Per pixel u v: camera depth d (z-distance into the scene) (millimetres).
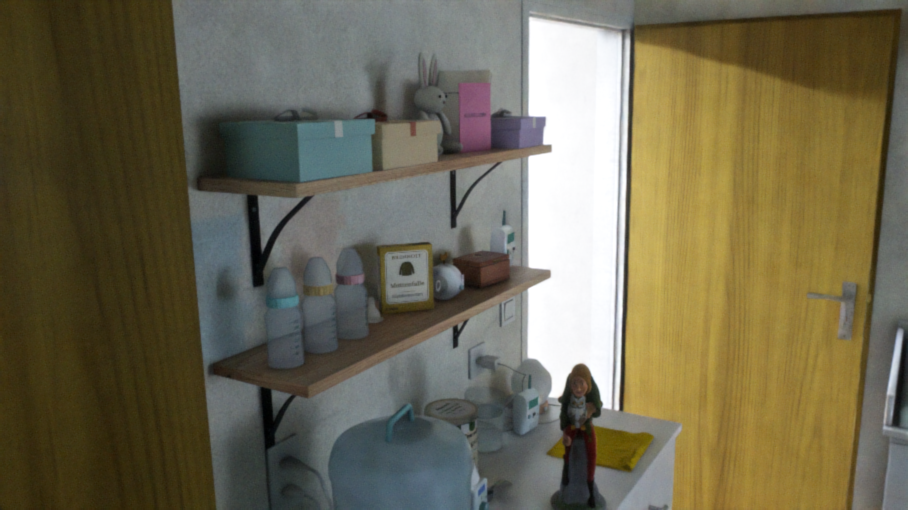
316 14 1476
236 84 1324
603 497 1692
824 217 2629
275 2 1383
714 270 2892
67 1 914
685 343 3013
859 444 2835
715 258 2882
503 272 1864
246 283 1389
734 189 2795
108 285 996
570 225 3278
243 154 1240
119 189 994
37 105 899
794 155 2652
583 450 1639
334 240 1586
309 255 1525
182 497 1126
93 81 950
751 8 2753
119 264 1005
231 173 1265
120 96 981
